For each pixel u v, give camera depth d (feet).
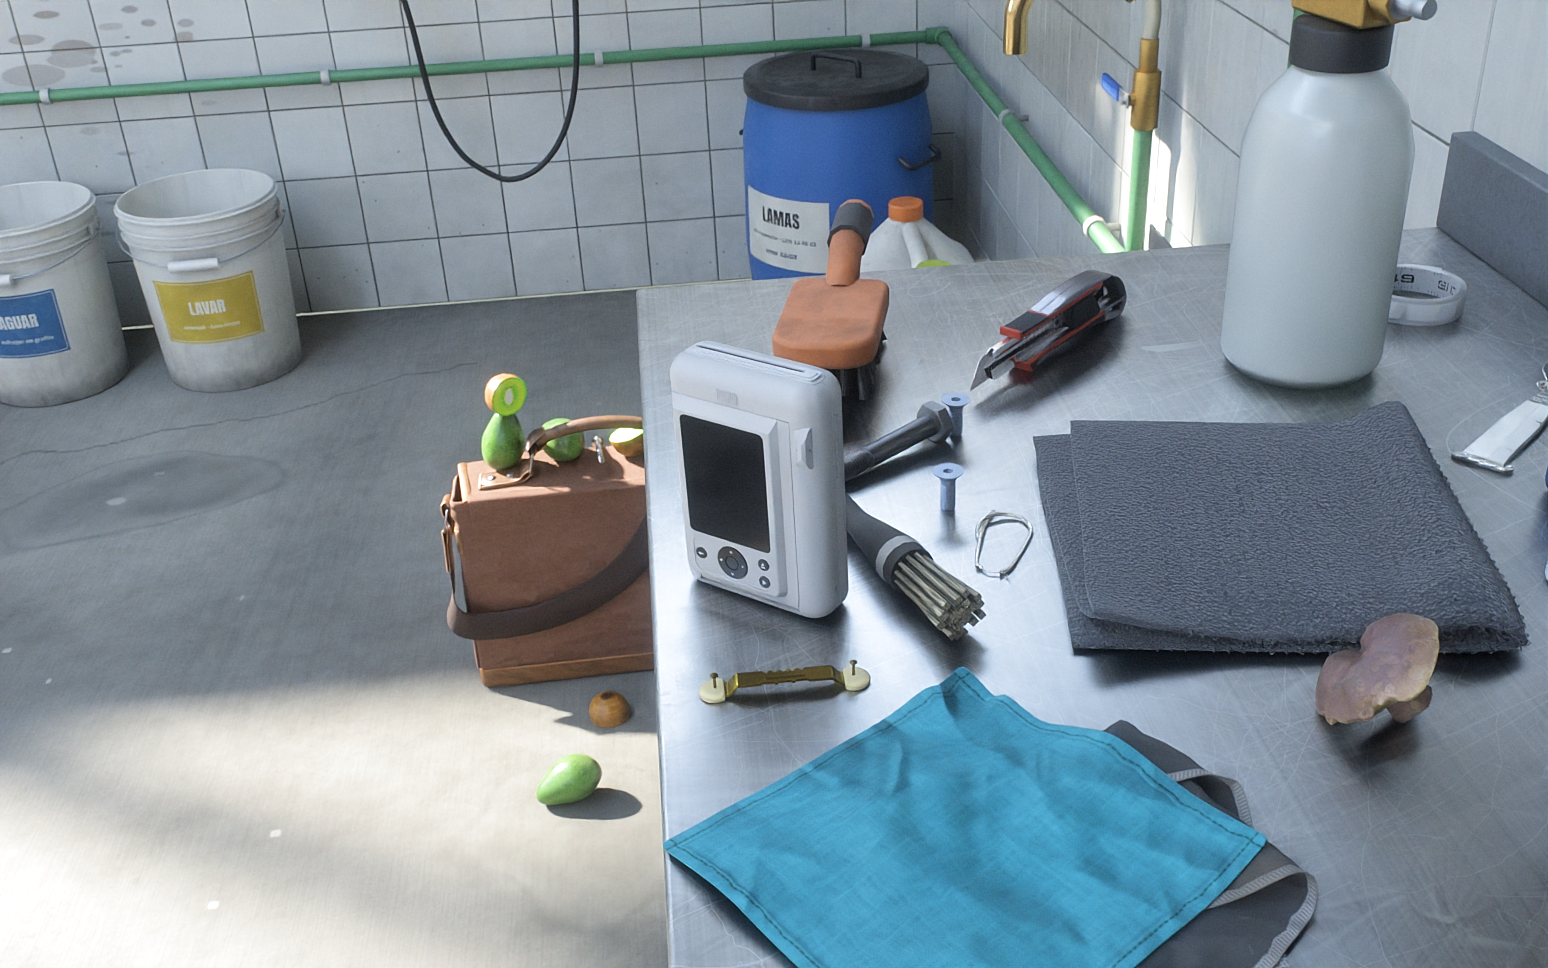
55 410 9.977
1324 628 2.256
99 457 9.381
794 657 2.303
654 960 5.706
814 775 2.054
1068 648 2.294
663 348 3.284
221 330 9.878
